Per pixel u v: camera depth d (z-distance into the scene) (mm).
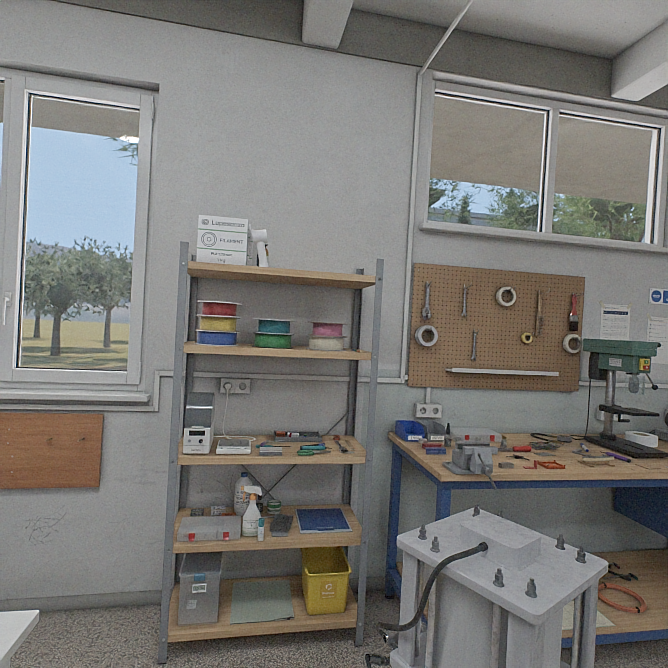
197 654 1955
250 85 2319
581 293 2697
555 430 2707
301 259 2389
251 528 2009
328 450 2118
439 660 1270
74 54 2158
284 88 2353
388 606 2362
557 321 2670
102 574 2230
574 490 2741
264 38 2320
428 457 2024
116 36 2192
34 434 2125
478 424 2608
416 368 2504
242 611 2073
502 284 2595
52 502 2180
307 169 2385
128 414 2238
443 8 2366
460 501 2596
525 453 2189
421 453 2083
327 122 2401
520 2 2296
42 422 2131
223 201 2305
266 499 2379
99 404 2211
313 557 2319
